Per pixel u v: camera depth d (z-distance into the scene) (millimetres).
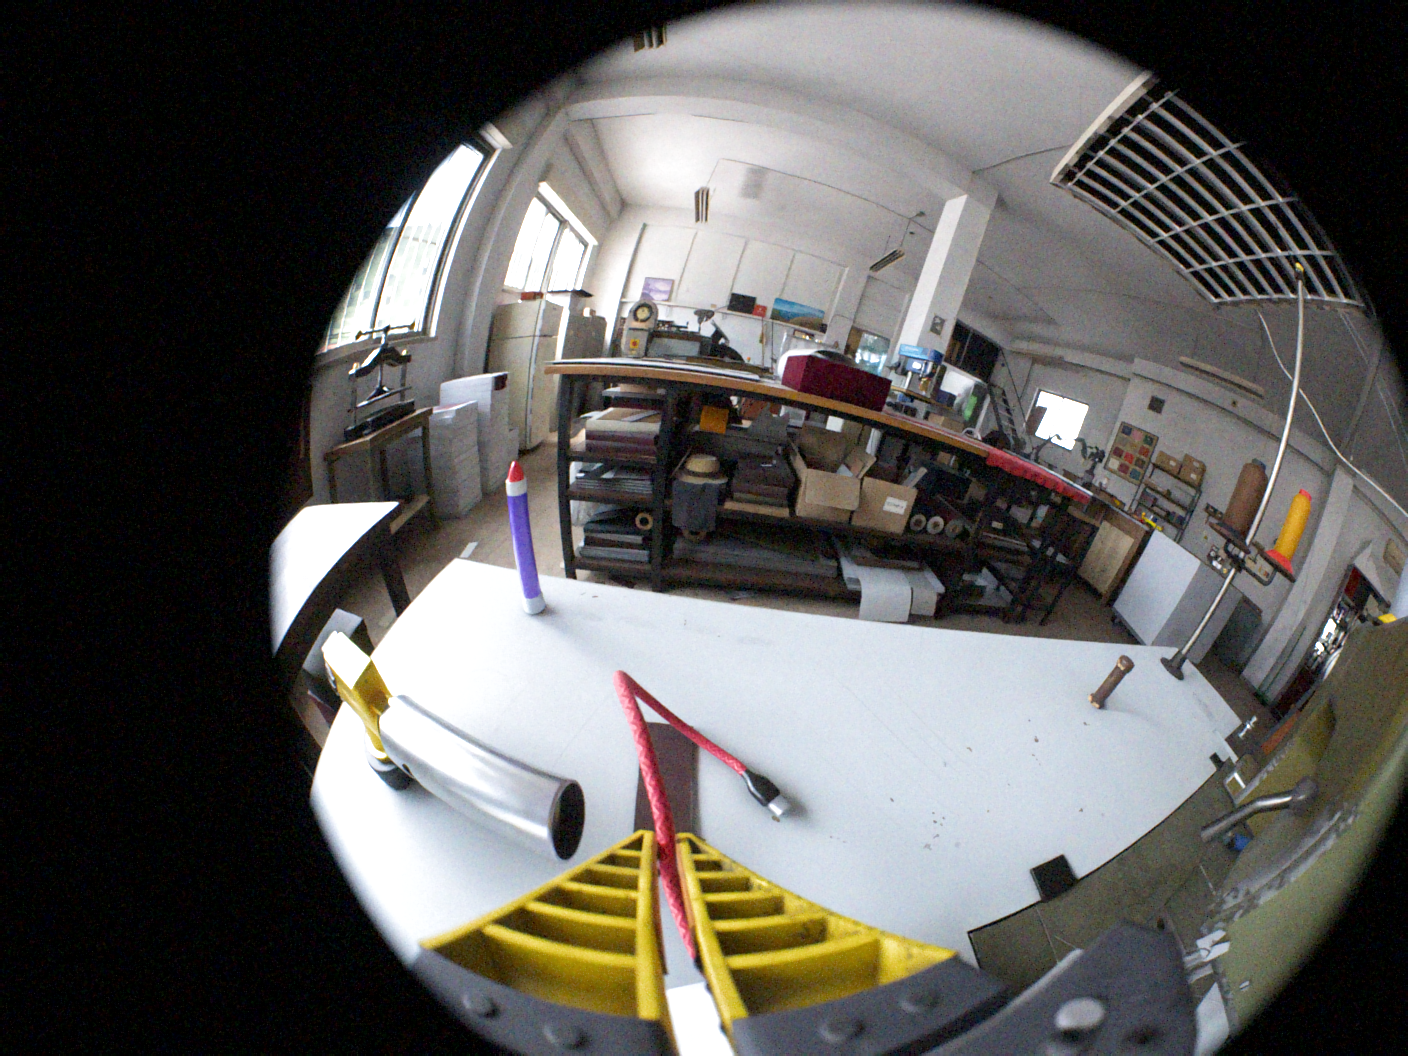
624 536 1274
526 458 2174
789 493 1570
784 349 5075
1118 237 1726
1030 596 2046
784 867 138
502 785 72
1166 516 4287
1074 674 363
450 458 1039
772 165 2161
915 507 1805
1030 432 7251
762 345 5359
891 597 1663
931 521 1677
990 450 1486
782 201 3137
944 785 205
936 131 1265
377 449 419
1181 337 2713
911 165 1688
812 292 5185
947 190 1972
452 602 168
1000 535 1848
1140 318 3018
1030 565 1890
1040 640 408
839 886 136
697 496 1235
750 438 1533
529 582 192
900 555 1841
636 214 2908
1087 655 412
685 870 64
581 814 102
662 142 1333
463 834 69
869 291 5481
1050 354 5576
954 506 2073
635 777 150
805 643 287
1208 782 238
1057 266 2977
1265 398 2192
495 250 817
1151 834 182
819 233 4219
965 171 1749
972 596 2000
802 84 759
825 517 1446
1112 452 5212
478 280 858
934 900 137
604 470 1124
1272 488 283
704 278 4302
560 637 201
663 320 4443
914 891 140
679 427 1450
